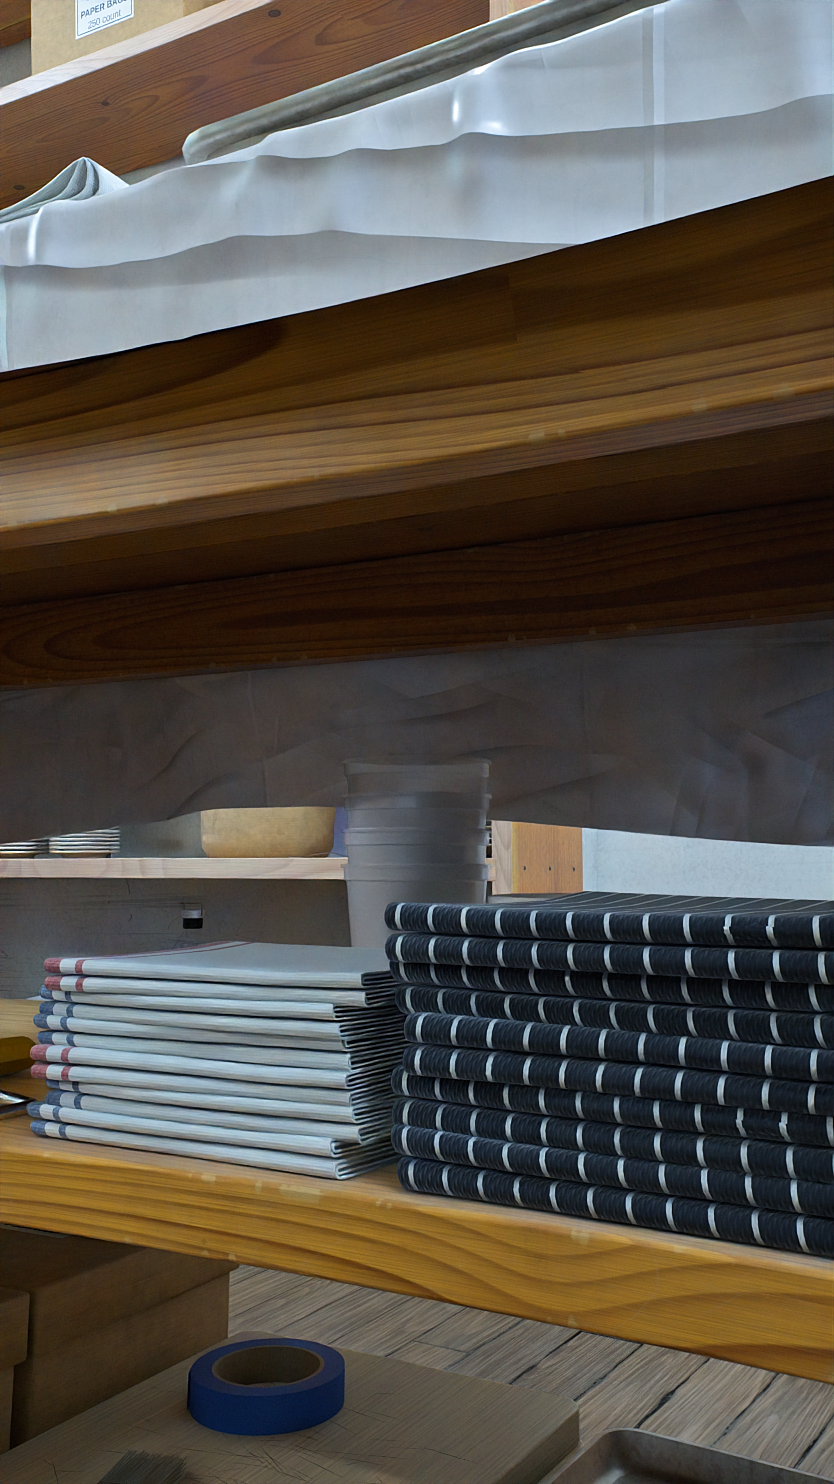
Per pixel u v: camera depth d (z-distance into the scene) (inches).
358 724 53.63
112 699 62.26
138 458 29.43
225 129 25.41
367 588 50.27
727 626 44.14
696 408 23.03
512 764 51.77
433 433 25.65
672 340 23.34
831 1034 20.64
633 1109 21.98
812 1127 20.67
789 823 46.65
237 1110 26.36
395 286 22.58
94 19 115.89
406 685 53.48
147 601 55.75
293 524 45.09
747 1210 21.14
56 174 130.45
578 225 20.95
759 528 42.87
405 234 22.59
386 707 53.43
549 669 51.11
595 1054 22.50
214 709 56.25
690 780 48.44
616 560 45.25
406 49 110.45
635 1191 22.19
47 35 118.64
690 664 48.47
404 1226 23.33
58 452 30.67
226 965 28.14
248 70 113.40
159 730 60.38
